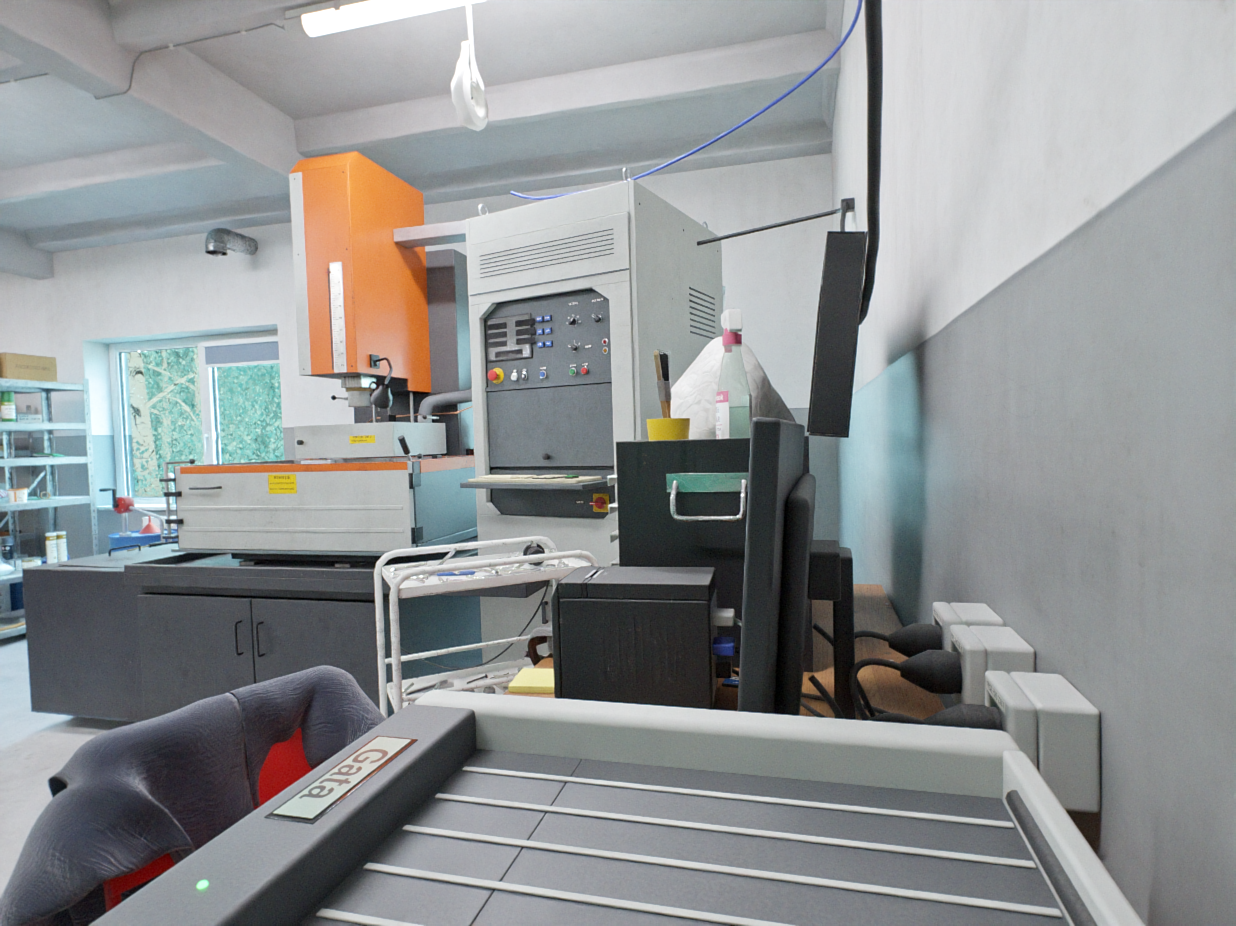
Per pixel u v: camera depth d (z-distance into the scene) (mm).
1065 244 496
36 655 2988
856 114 2190
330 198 2852
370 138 3476
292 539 2601
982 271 722
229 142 3163
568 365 2400
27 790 2472
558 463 2426
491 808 377
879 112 755
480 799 384
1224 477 314
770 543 459
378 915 294
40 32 2379
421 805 383
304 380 4757
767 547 459
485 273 2518
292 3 2438
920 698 944
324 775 362
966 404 804
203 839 1115
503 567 1880
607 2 2674
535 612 2324
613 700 923
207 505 2694
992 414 695
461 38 2881
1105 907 248
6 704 3331
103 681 2898
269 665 2507
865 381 2062
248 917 264
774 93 3375
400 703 1592
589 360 2357
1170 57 353
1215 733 325
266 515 2626
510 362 2526
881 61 704
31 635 2990
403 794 367
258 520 2636
